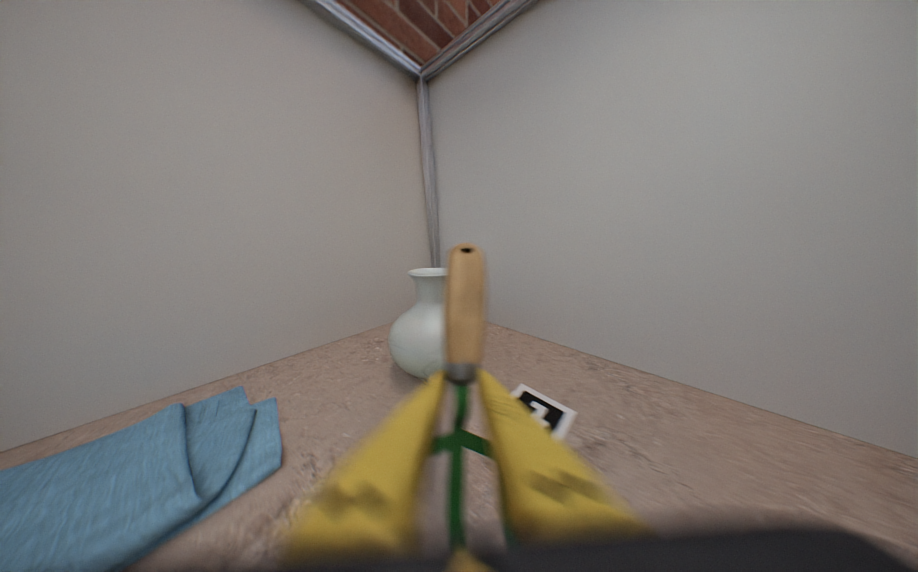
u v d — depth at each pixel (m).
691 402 0.296
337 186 0.385
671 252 0.289
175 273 0.275
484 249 0.497
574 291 0.394
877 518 0.174
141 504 0.167
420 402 0.082
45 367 0.227
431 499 0.185
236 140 0.282
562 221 0.365
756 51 0.202
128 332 0.261
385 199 0.459
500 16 0.308
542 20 0.292
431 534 0.163
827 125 0.192
